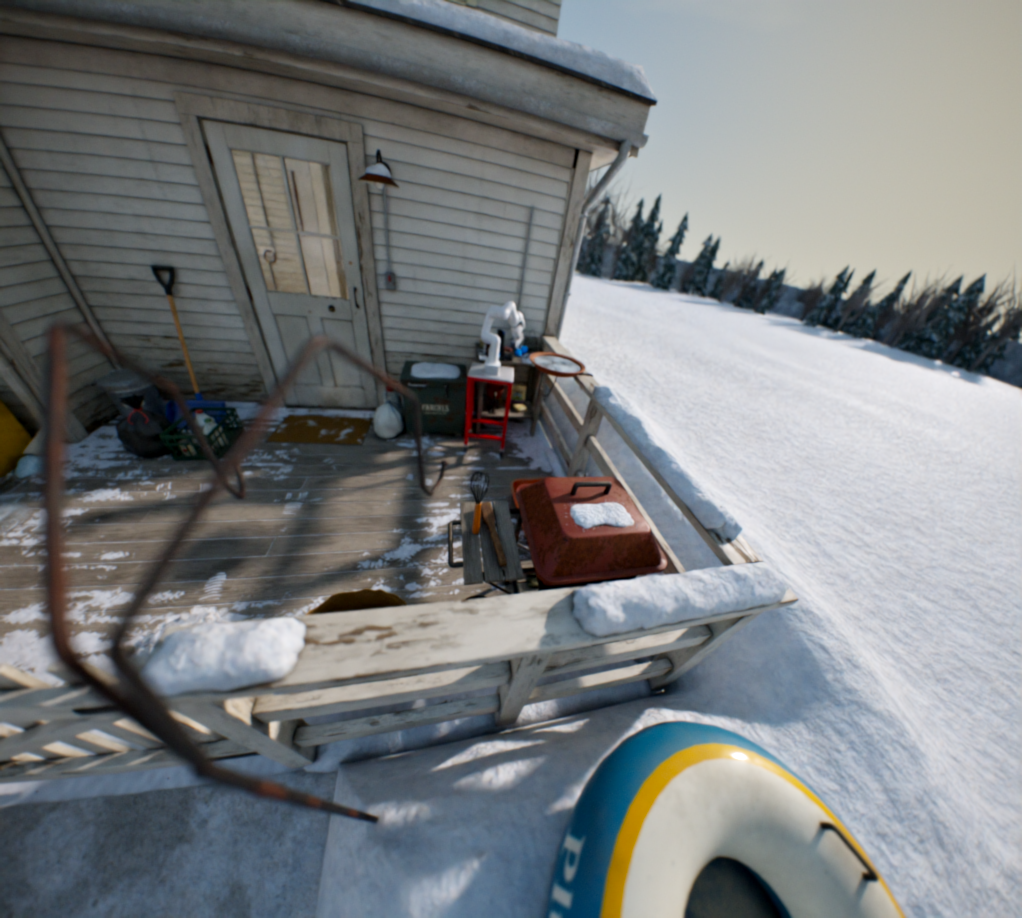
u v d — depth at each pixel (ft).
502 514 4.175
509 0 9.000
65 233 5.962
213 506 6.068
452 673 2.784
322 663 1.903
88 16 3.810
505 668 2.890
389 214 7.180
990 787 3.407
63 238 5.993
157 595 4.558
